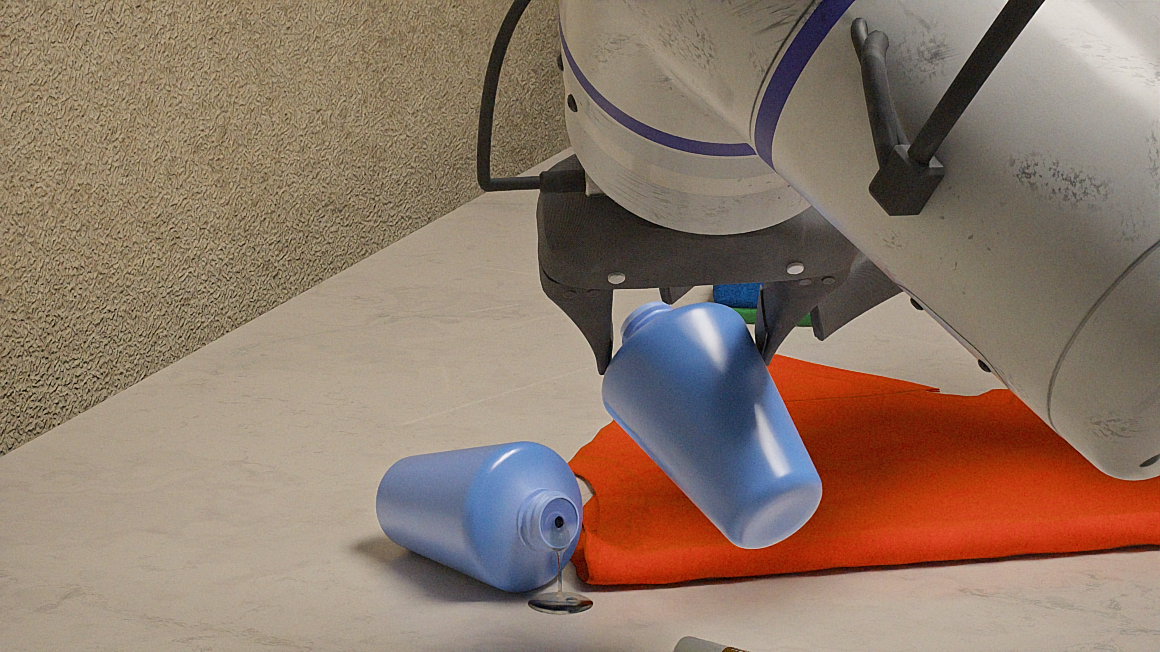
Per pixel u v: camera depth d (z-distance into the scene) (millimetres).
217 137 1681
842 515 1229
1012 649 1082
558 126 2278
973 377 1471
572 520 1128
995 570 1172
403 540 1174
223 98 1685
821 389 1438
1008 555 1185
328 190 1845
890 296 1083
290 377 1466
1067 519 1192
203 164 1666
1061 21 741
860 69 749
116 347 1579
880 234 762
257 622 1108
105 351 1567
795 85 761
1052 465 1302
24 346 1481
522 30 2178
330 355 1510
